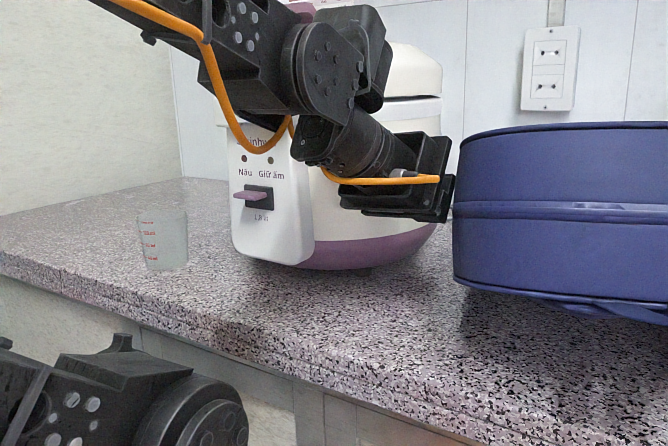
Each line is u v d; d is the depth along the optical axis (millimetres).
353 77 366
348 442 503
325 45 325
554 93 789
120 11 239
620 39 757
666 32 726
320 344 467
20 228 889
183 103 1291
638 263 314
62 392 204
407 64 556
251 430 595
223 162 1264
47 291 769
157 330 635
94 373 241
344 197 481
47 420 200
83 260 714
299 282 613
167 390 254
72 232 854
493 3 840
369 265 613
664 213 310
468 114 906
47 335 822
